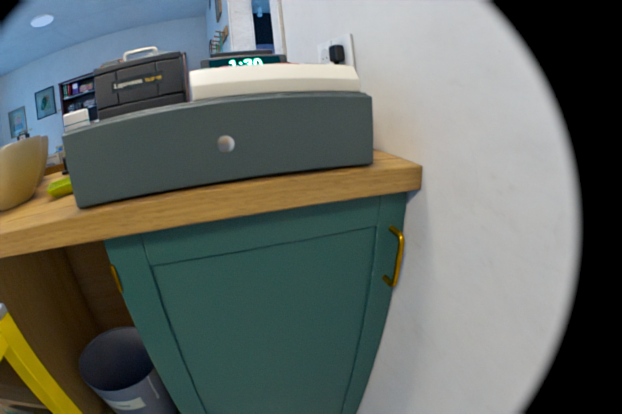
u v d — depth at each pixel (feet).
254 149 1.131
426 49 1.000
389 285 1.557
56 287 2.483
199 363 1.637
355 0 1.366
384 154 1.522
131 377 2.951
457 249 1.124
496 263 0.879
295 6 2.247
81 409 2.174
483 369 0.914
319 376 1.941
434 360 1.308
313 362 1.848
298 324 1.657
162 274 1.349
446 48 0.877
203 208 1.141
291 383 1.905
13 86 11.405
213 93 1.080
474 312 1.015
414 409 1.465
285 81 1.113
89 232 1.074
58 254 2.665
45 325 2.087
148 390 2.217
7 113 11.953
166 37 12.924
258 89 1.108
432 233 1.301
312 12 1.973
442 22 0.826
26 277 1.956
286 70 1.122
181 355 1.583
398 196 1.428
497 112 0.739
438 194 1.212
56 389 1.237
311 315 1.649
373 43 1.383
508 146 0.732
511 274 0.794
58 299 2.468
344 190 1.236
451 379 1.141
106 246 1.214
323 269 1.529
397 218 1.483
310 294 1.580
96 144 0.985
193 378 1.687
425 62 1.043
